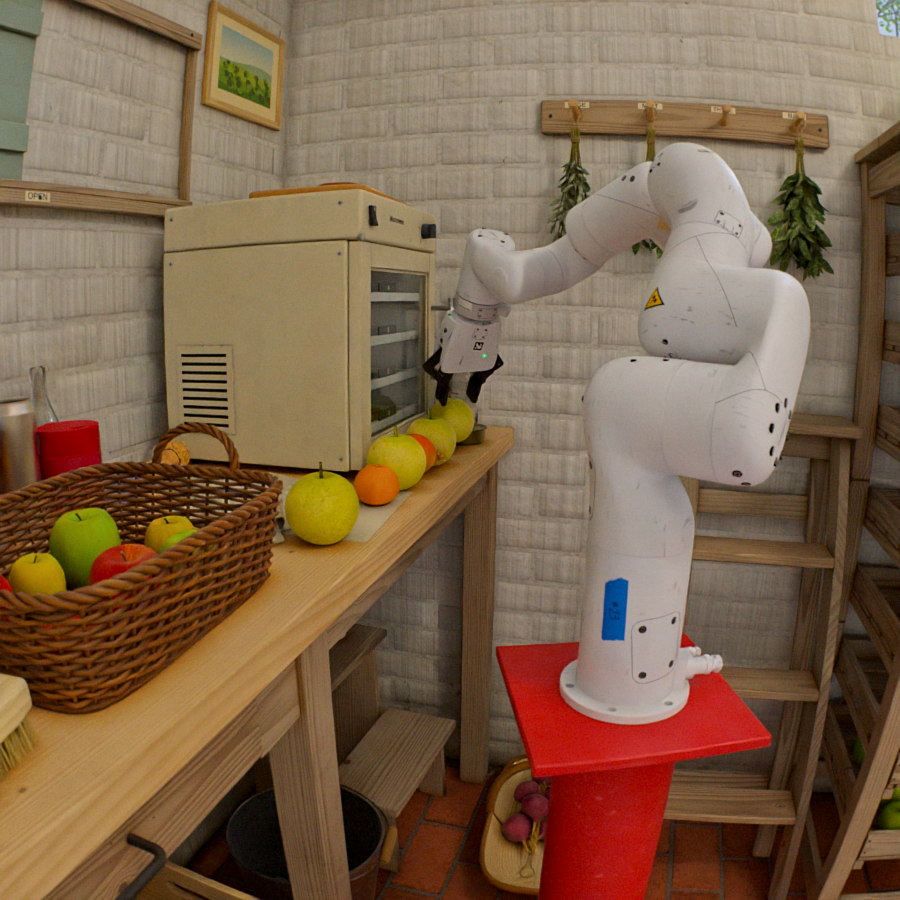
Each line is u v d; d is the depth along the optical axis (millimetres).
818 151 1236
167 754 424
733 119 1251
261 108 1397
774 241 1238
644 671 600
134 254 1099
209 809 526
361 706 1621
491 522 1510
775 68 1219
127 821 421
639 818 625
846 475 1222
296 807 743
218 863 1318
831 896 1013
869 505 1302
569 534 1551
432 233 1235
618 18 1281
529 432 1528
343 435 1058
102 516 627
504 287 1001
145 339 1157
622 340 1435
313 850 754
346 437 1058
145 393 1176
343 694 1630
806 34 1178
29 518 630
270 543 682
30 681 421
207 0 1145
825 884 1012
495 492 1528
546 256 1029
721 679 666
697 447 526
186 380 1114
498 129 1406
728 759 1560
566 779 644
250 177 1417
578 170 1320
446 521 1206
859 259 1264
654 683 605
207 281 1067
